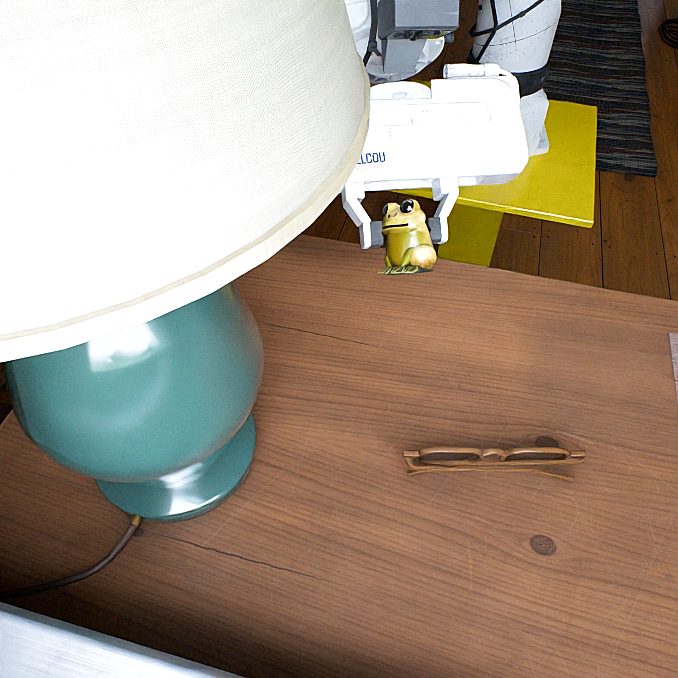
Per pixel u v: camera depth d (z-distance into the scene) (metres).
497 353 0.535
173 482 0.404
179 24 0.142
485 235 1.053
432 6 0.348
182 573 0.407
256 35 0.159
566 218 0.844
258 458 0.465
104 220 0.150
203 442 0.340
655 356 0.534
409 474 0.452
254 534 0.425
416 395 0.505
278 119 0.174
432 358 0.531
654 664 0.373
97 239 0.151
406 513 0.436
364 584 0.403
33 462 0.460
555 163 0.929
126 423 0.309
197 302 0.308
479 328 0.554
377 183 0.457
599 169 2.099
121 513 0.434
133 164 0.148
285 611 0.392
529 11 0.766
